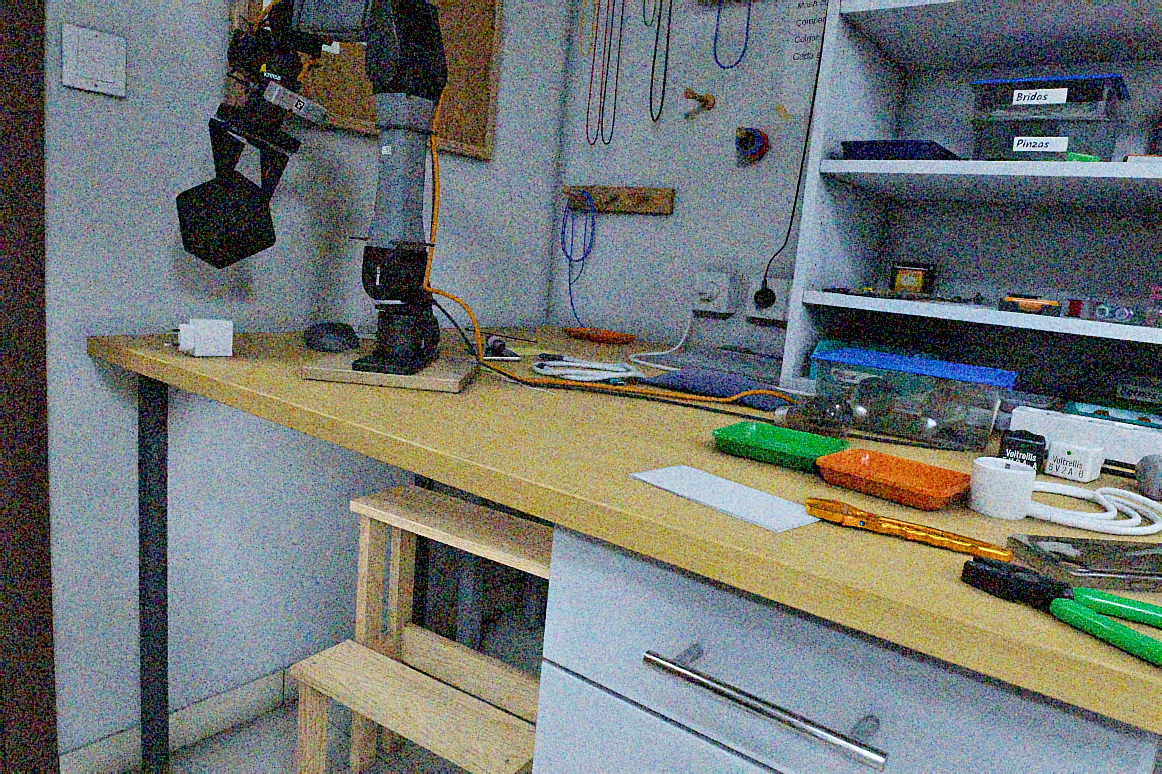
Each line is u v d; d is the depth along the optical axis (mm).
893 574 486
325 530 1566
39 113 1057
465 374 1003
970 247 1364
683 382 1121
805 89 1547
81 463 1184
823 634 512
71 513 1184
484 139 1708
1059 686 401
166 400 1168
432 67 987
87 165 1122
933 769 474
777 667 534
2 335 1067
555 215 1956
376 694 1178
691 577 571
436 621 1854
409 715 1134
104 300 1172
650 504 584
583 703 642
